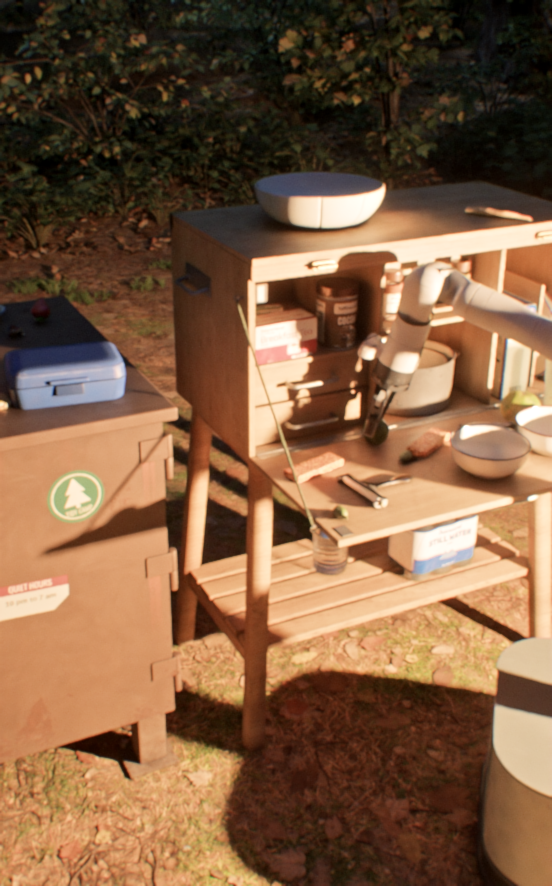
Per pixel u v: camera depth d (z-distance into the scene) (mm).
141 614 2013
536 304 2248
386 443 2049
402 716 2360
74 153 7985
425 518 1774
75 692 2015
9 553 1832
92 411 1823
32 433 1738
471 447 1988
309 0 9410
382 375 1944
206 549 3025
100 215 6842
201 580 2460
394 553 2485
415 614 2729
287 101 10717
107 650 2010
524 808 1785
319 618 2316
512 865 1850
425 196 2303
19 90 7155
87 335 2190
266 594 2146
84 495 1853
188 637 2599
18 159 8595
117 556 1936
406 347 1907
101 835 2039
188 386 2239
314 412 2065
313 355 2011
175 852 2000
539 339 1767
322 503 1822
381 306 1999
